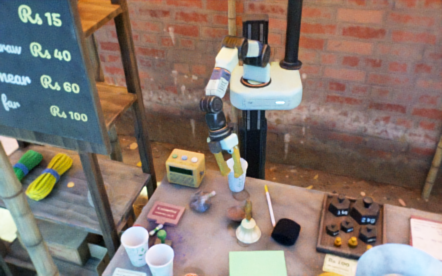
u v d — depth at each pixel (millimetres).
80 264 1719
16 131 738
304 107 2624
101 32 2774
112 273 1297
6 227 2564
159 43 2686
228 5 2315
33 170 1664
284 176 2848
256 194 1548
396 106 2427
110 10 1198
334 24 2264
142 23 2635
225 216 1468
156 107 3006
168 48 2686
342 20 2238
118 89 1435
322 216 1425
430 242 1334
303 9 2269
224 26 2475
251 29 1572
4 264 1794
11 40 615
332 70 2421
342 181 2791
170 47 2677
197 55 2647
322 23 2281
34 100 675
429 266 1005
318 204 1499
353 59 2345
